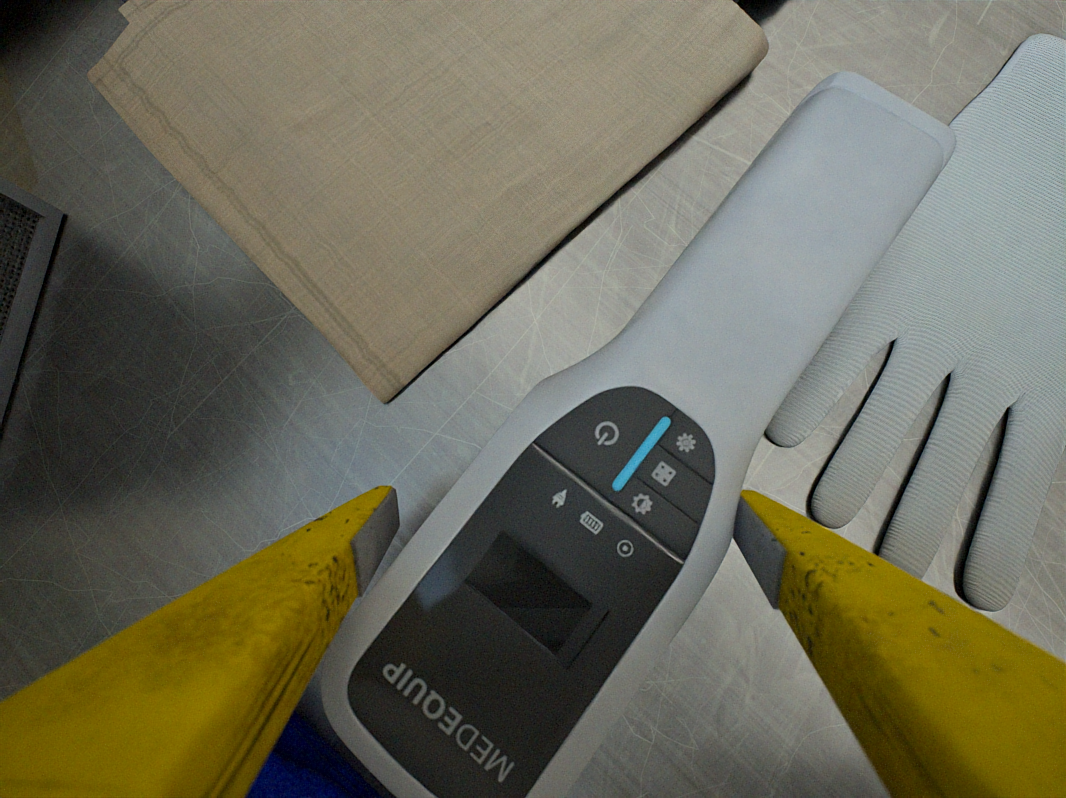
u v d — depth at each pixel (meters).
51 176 0.201
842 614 0.083
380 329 0.179
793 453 0.172
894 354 0.175
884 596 0.086
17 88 0.210
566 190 0.184
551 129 0.189
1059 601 0.161
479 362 0.182
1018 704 0.064
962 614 0.081
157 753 0.060
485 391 0.180
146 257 0.193
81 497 0.176
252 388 0.182
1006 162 0.185
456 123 0.191
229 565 0.170
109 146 0.203
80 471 0.178
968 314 0.175
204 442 0.179
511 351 0.182
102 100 0.208
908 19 0.205
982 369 0.171
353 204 0.185
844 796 0.152
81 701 0.068
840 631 0.082
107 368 0.185
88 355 0.186
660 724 0.158
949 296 0.176
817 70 0.201
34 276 0.188
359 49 0.198
